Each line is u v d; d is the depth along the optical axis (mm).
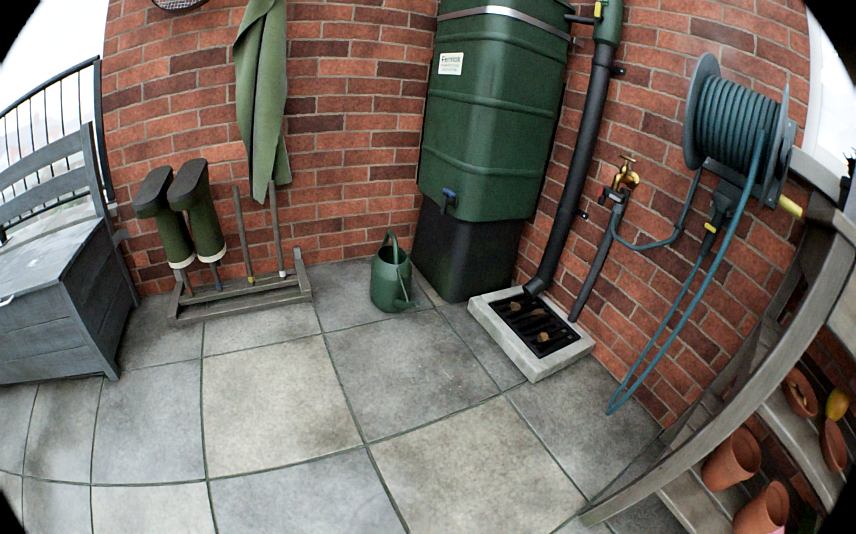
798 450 153
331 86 1006
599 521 523
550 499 643
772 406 232
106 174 770
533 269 1351
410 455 743
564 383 984
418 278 1415
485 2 690
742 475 293
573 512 604
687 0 406
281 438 723
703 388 677
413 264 1506
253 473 624
